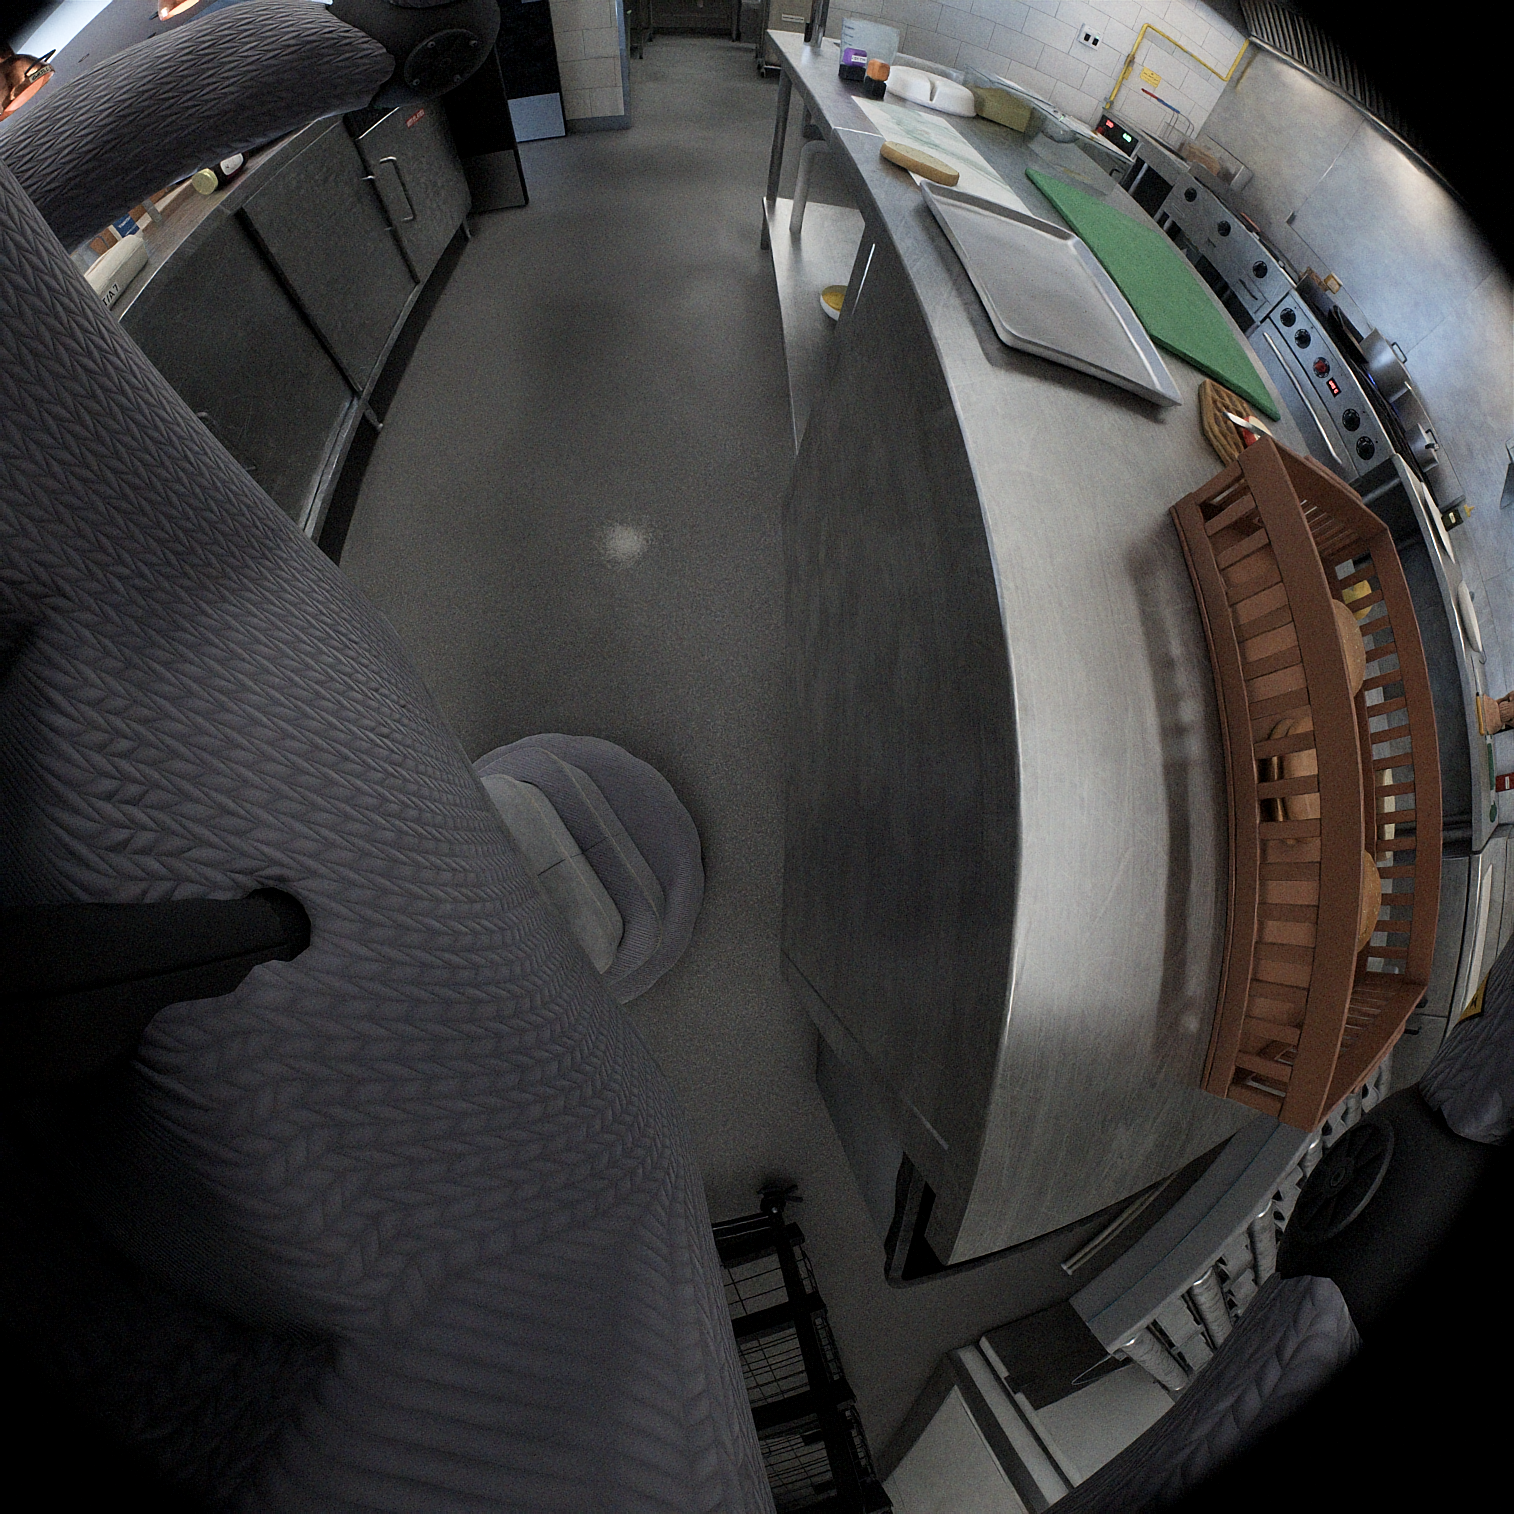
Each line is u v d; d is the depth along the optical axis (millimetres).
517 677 1199
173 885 79
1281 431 329
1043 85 1006
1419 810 143
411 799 170
